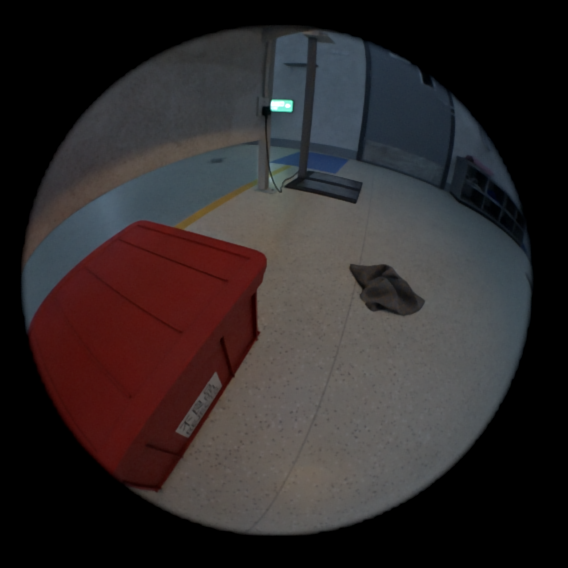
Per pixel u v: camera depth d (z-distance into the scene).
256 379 0.345
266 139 0.786
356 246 0.668
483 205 1.407
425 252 0.684
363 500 0.174
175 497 0.164
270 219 0.767
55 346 0.158
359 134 1.782
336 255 0.623
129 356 0.178
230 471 0.224
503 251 0.861
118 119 0.258
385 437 0.262
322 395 0.327
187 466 0.219
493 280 0.598
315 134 1.964
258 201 0.891
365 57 1.103
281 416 0.299
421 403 0.299
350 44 1.009
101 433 0.109
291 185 1.043
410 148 1.630
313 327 0.432
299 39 1.159
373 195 1.089
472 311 0.470
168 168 1.430
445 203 1.285
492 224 1.272
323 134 1.932
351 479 0.212
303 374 0.356
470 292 0.533
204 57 0.327
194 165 1.444
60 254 0.584
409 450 0.234
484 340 0.389
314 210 0.850
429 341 0.404
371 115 1.595
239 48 0.395
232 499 0.185
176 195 0.951
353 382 0.344
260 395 0.324
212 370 0.267
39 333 0.158
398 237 0.744
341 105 1.649
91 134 0.217
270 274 0.546
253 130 0.723
